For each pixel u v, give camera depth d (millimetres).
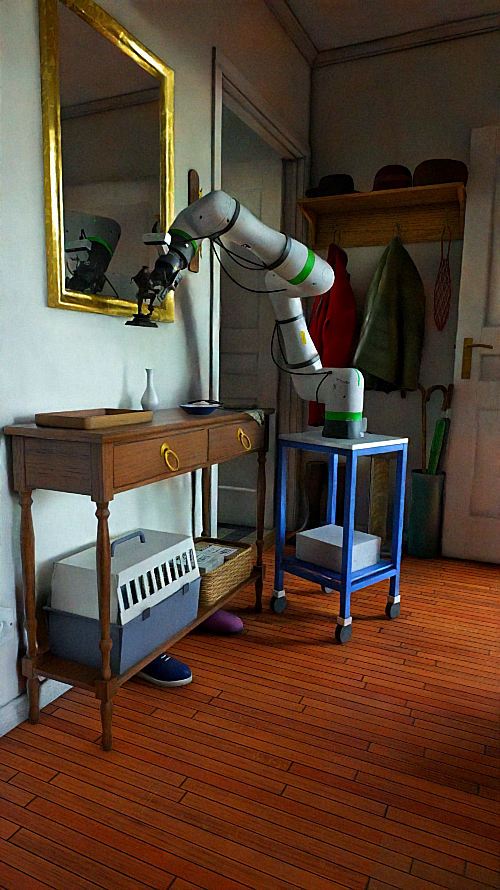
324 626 2164
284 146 2942
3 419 1433
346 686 1759
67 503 1664
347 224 3104
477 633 2133
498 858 1148
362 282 3127
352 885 1082
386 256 2943
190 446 1669
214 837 1186
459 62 2799
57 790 1308
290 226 3179
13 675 1530
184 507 2262
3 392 1426
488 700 1699
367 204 2953
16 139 1400
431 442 3082
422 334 2960
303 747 1472
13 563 1499
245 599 2401
